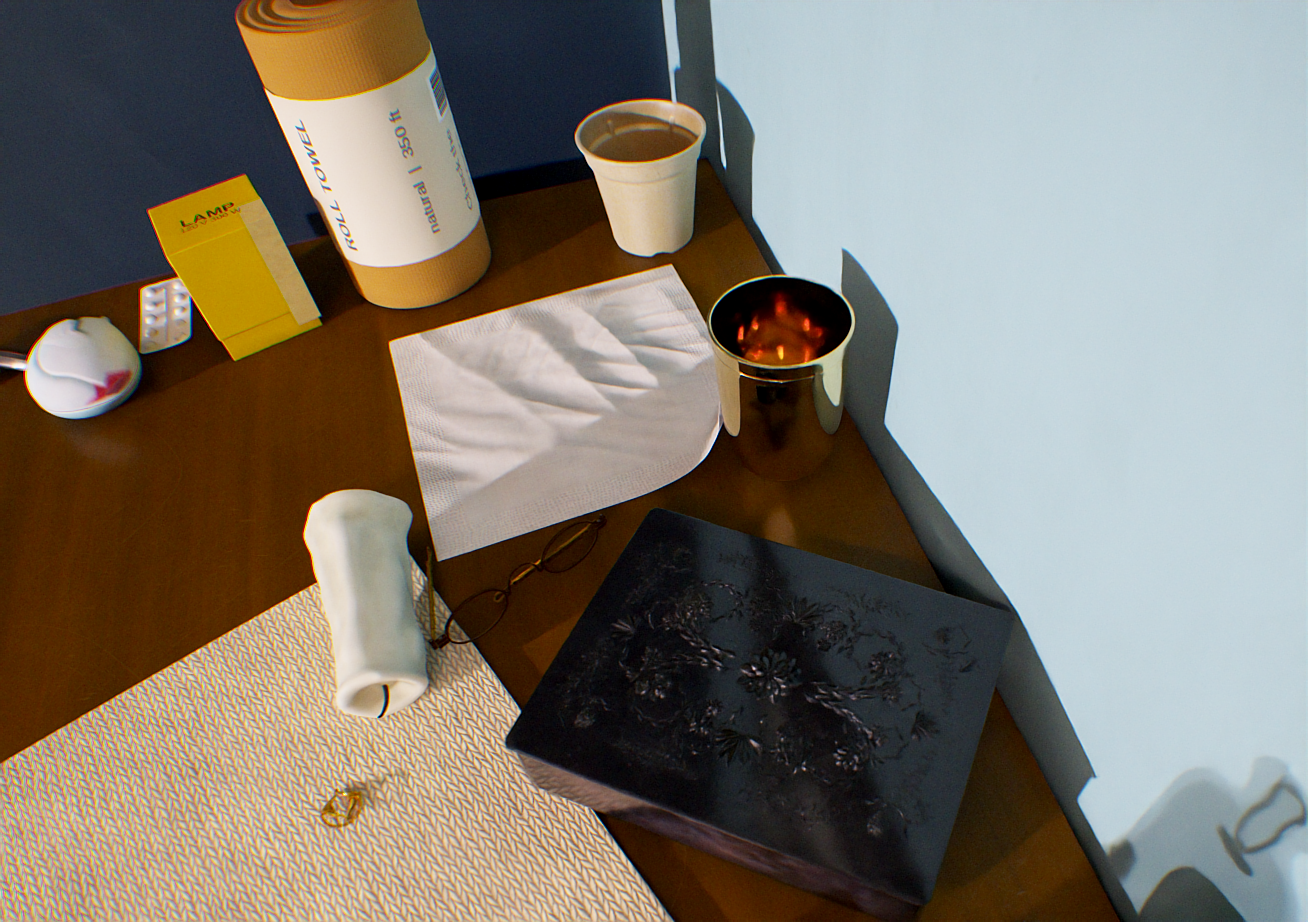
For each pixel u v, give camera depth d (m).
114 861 0.411
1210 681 0.300
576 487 0.544
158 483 0.555
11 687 0.471
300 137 0.539
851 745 0.394
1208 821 0.324
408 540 0.524
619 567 0.454
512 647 0.481
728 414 0.506
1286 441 0.237
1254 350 0.239
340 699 0.422
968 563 0.481
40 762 0.441
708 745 0.395
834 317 0.499
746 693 0.410
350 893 0.402
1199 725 0.314
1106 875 0.420
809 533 0.522
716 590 0.445
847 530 0.523
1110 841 0.406
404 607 0.450
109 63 0.696
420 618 0.488
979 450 0.429
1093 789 0.409
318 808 0.426
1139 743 0.358
